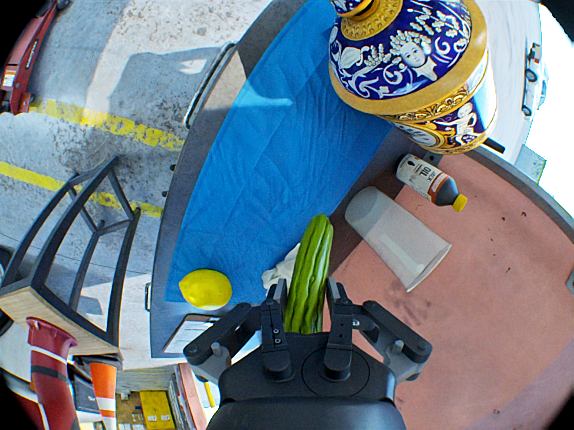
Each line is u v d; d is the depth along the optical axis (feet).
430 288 1.443
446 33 0.183
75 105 1.358
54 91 0.898
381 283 1.851
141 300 4.567
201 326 1.416
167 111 2.406
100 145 2.049
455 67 0.231
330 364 0.210
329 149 0.902
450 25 0.165
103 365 2.239
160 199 3.268
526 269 0.747
